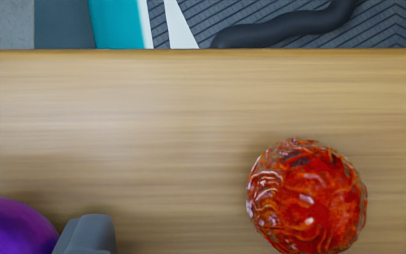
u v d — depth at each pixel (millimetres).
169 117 197
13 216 164
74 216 195
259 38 614
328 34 640
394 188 200
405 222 200
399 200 201
